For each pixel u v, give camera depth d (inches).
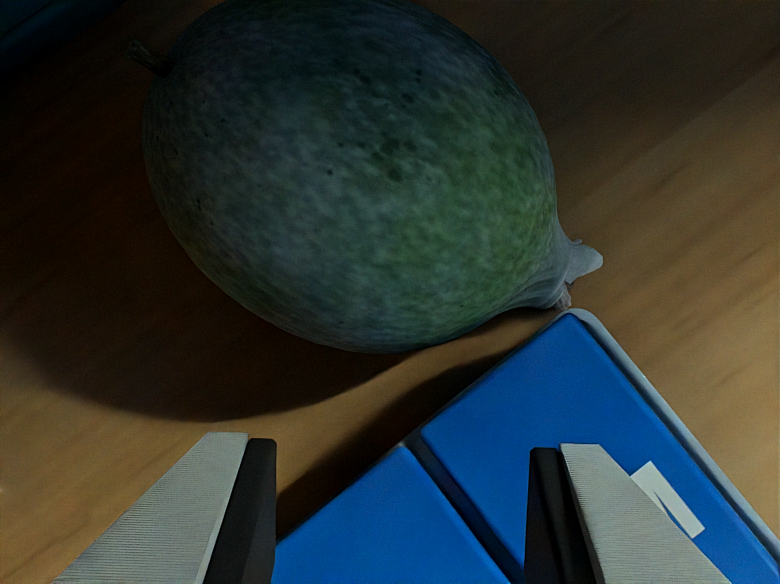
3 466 10.23
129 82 10.44
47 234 10.40
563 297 9.36
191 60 8.14
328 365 9.87
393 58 8.02
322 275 8.09
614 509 3.65
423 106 7.98
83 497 10.08
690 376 9.38
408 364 9.76
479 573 8.40
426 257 8.09
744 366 9.33
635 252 9.56
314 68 7.92
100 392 10.16
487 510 8.44
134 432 10.07
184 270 10.16
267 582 4.01
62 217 10.40
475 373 9.66
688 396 9.37
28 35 10.11
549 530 3.61
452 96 8.09
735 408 9.30
